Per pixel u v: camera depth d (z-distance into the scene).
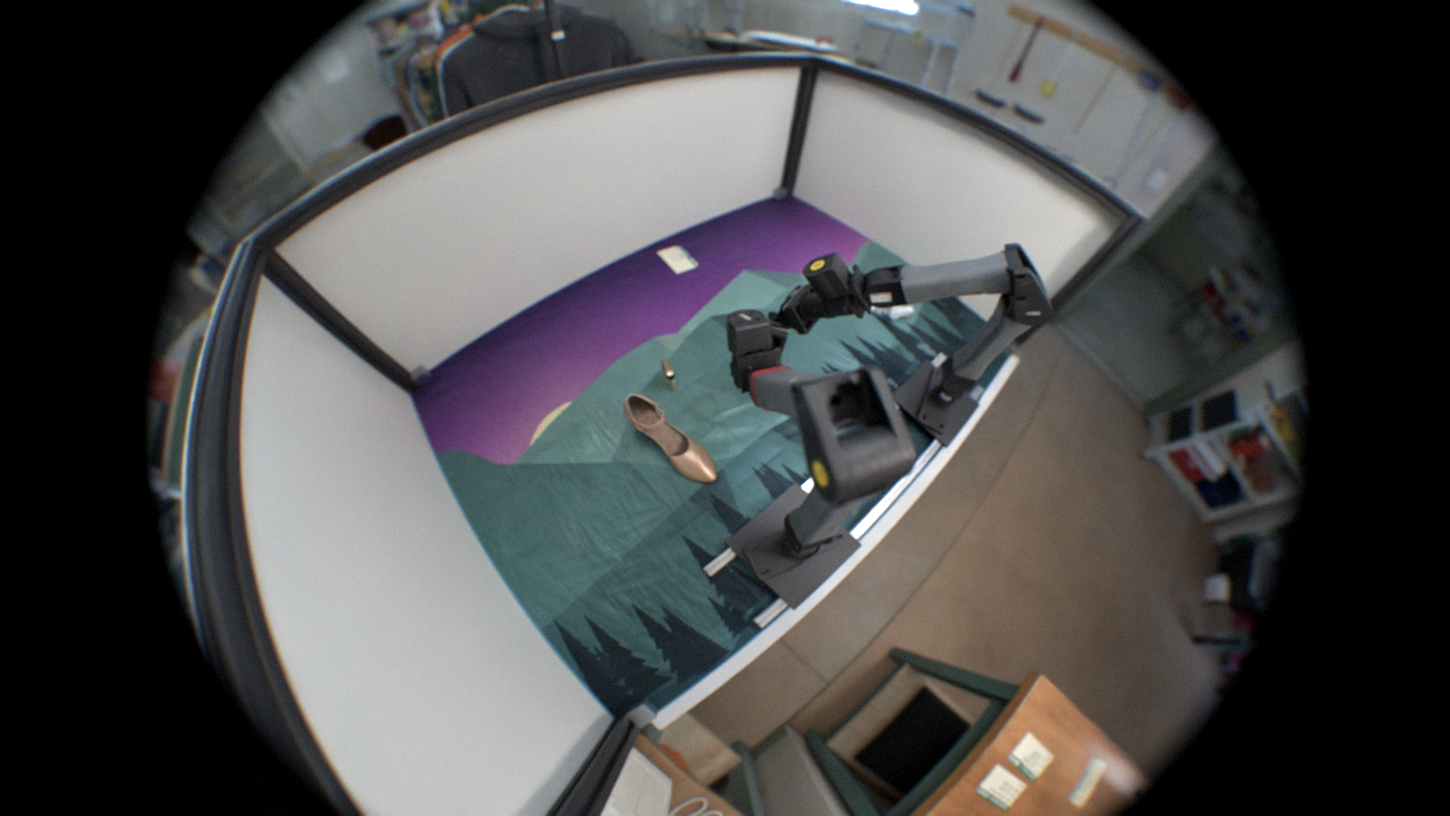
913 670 0.986
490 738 0.266
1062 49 0.837
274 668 0.108
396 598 0.317
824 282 0.575
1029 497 1.457
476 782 0.198
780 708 1.059
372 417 0.533
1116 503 1.446
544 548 0.646
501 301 0.842
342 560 0.274
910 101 0.685
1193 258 2.381
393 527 0.408
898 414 0.320
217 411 0.164
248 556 0.140
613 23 0.554
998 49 1.064
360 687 0.184
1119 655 1.065
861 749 0.860
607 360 0.847
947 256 0.958
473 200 0.589
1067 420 1.674
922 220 0.937
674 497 0.709
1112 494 1.471
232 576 0.121
